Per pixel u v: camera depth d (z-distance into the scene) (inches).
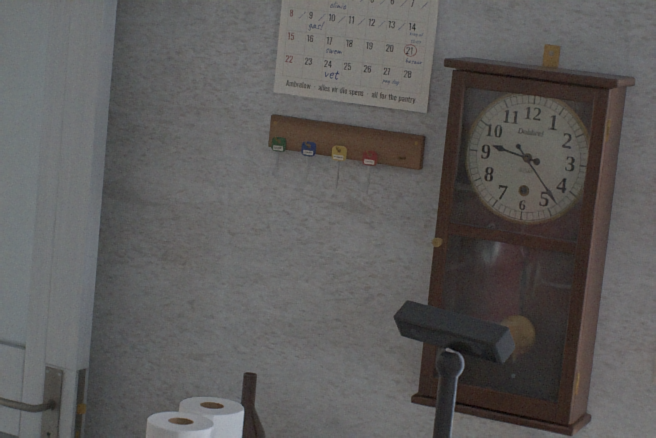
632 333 110.17
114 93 124.66
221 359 123.08
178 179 123.12
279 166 119.62
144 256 124.94
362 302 117.97
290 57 118.04
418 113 114.88
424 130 114.82
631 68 108.53
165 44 122.49
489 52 112.37
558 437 112.96
